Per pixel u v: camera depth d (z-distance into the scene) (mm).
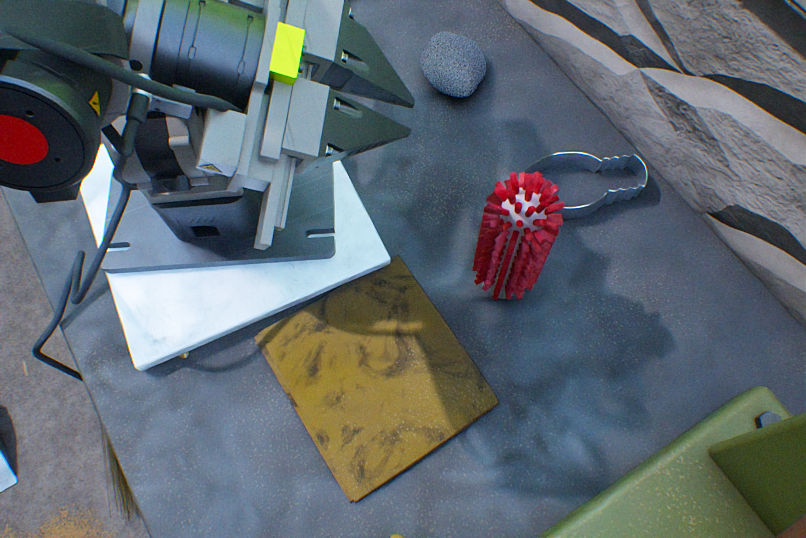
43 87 251
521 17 716
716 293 576
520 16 716
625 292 579
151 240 580
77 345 569
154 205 520
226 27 333
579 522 461
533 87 674
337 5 367
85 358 564
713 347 556
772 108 486
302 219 585
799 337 558
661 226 605
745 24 469
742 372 547
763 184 532
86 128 266
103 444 1320
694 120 564
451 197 622
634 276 585
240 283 572
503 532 500
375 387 543
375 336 561
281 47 340
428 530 502
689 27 516
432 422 531
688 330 563
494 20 713
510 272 523
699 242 597
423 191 626
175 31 321
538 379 548
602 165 623
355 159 642
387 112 665
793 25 436
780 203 527
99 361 563
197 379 555
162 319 559
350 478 514
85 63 264
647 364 551
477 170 634
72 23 261
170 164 442
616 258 592
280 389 549
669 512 462
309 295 570
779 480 409
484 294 581
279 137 344
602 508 464
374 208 619
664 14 532
